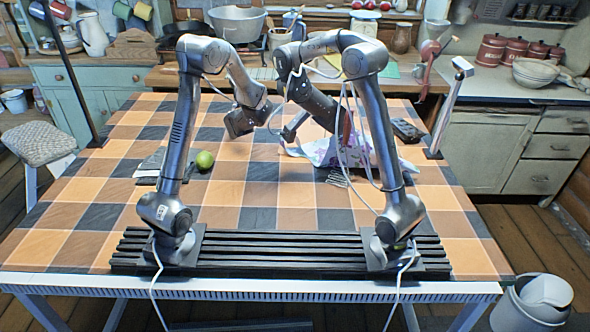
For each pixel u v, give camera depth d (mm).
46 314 901
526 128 1772
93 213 893
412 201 716
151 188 982
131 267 748
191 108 656
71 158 1534
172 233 682
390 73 1677
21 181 2242
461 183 2023
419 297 750
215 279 749
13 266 749
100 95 1930
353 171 1078
